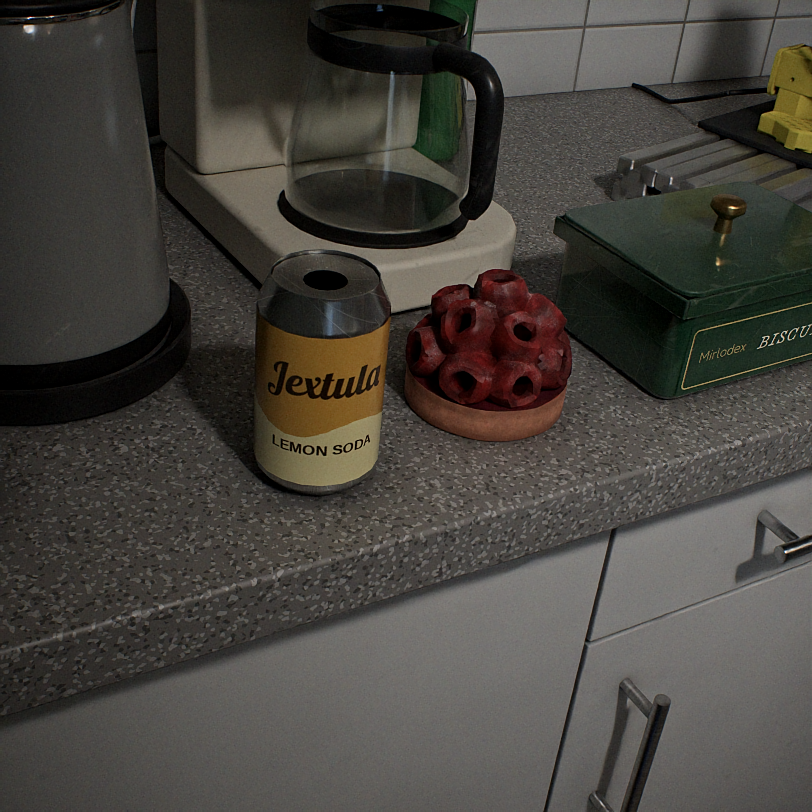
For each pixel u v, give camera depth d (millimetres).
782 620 899
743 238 721
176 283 720
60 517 551
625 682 820
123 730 593
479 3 1110
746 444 669
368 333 534
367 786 732
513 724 780
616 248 690
